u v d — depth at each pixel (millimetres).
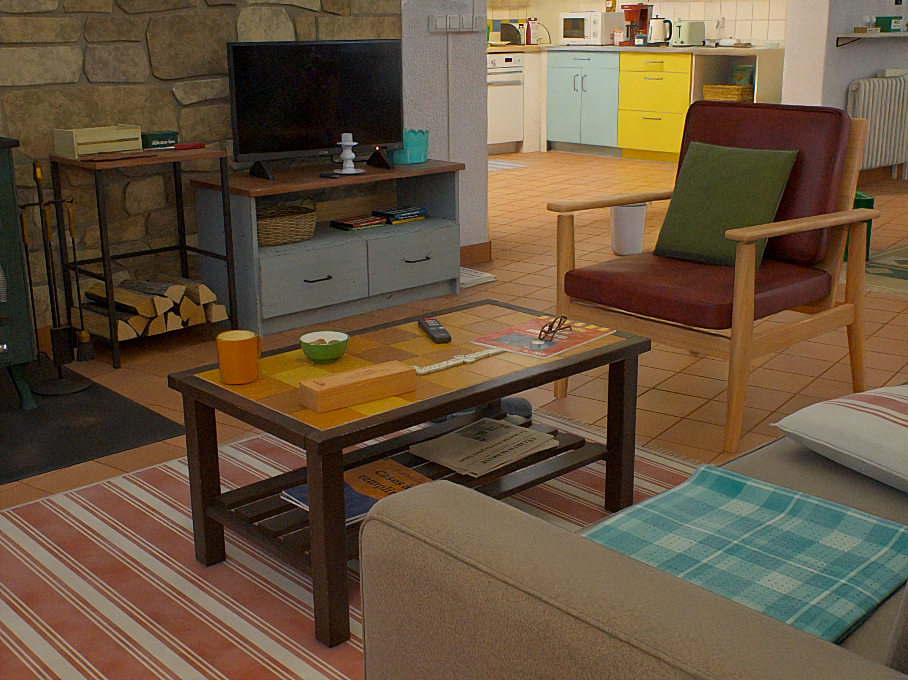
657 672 1023
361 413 2110
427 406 2144
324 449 1986
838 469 1816
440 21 4950
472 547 1220
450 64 5070
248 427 3282
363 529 1347
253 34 4384
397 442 2717
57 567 2446
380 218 4646
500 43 9441
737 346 2986
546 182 8037
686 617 1063
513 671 1162
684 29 8638
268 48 4201
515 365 2391
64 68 3905
